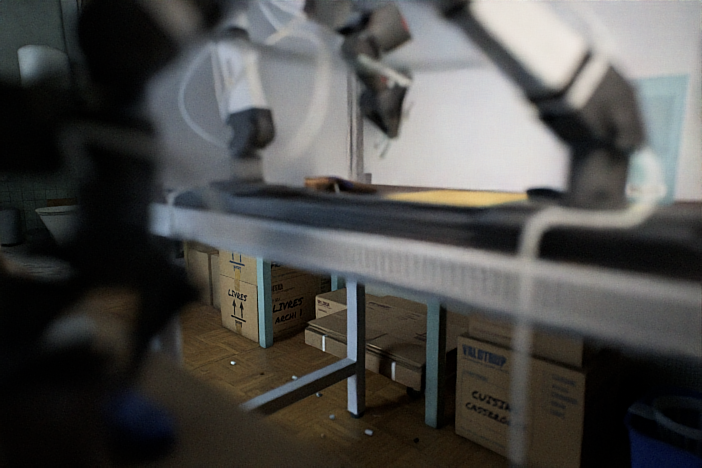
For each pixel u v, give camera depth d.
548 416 1.432
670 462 1.205
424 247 0.573
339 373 1.673
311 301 2.702
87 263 0.310
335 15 0.838
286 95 1.451
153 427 0.341
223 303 2.674
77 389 0.250
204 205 0.964
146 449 0.334
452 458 1.551
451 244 0.575
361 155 1.652
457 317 2.183
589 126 0.478
